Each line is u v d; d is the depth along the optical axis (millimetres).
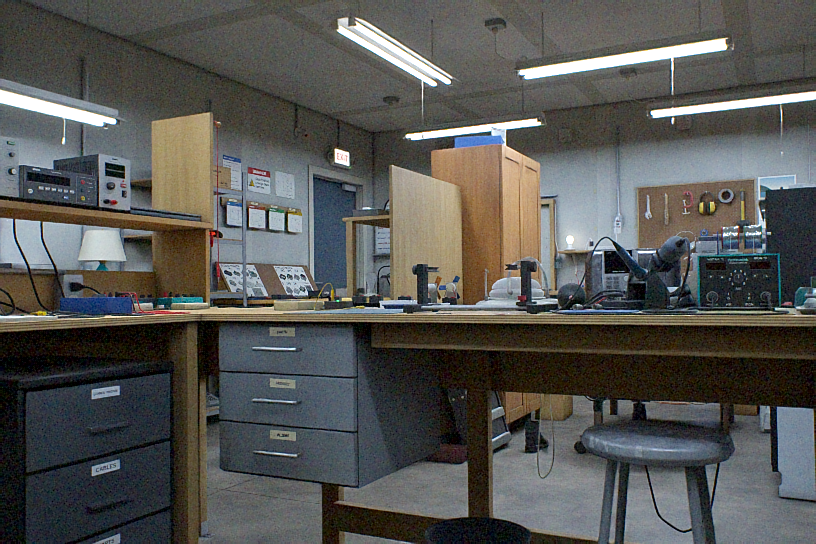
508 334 1625
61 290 2232
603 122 6764
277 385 1857
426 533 1868
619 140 6695
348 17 3651
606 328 1527
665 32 4898
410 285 3857
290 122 6563
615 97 6550
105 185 2160
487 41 5034
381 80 5935
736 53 5354
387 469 1892
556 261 6895
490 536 1962
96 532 1683
